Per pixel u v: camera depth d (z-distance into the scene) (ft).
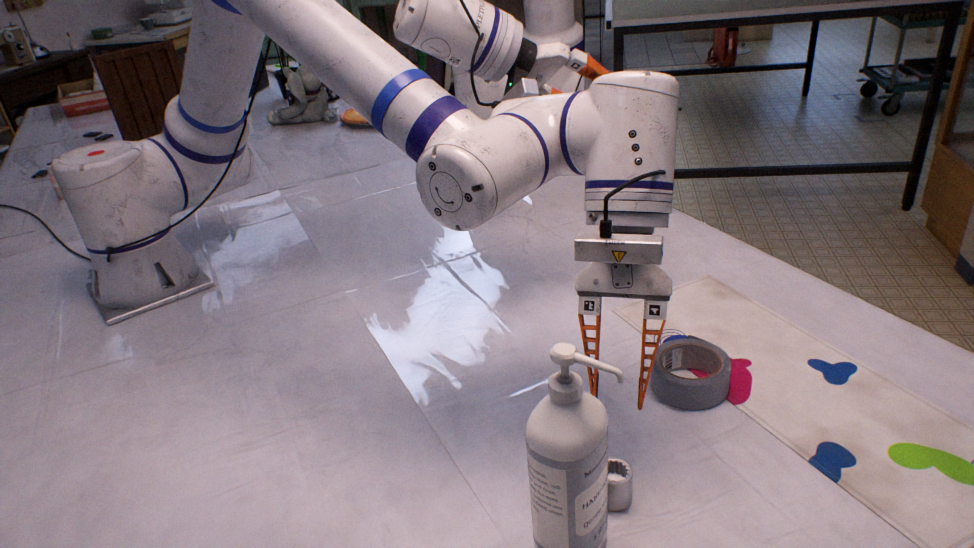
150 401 3.574
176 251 4.551
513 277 4.344
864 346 3.408
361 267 4.664
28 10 14.206
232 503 2.896
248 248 5.105
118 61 6.661
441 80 9.573
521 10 17.990
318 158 6.795
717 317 3.732
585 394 2.198
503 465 2.935
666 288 2.519
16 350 4.148
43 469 3.199
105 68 6.593
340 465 3.029
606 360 3.504
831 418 2.986
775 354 3.406
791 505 2.616
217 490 2.971
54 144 8.156
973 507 2.528
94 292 4.464
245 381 3.646
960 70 8.353
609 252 2.314
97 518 2.900
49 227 5.849
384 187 5.934
